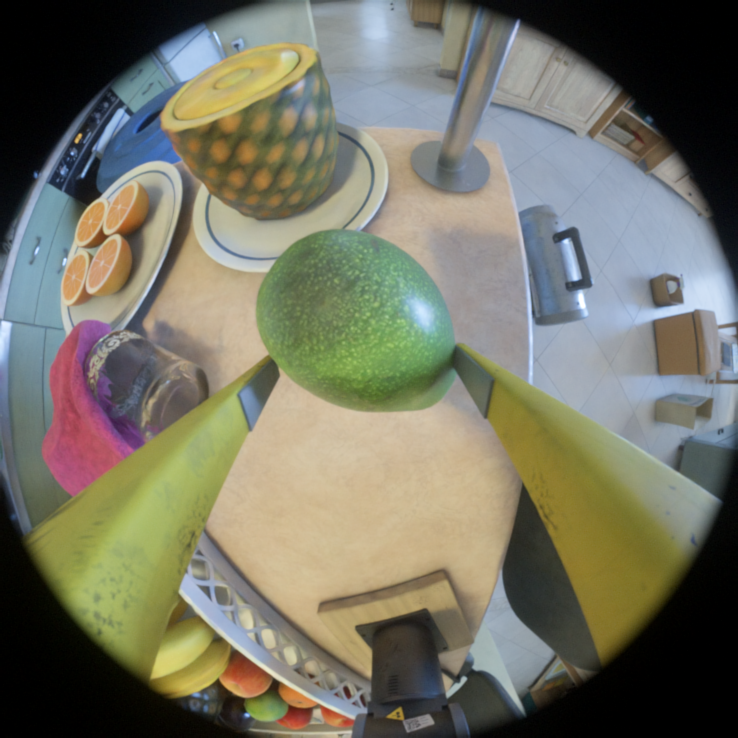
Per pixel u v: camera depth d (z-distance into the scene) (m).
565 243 0.730
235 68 0.082
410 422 0.203
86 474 0.168
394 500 0.202
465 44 0.784
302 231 0.203
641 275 1.041
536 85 0.806
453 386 0.202
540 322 0.877
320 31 1.216
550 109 0.952
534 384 1.070
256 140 0.101
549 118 1.034
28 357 0.421
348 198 0.202
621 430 1.032
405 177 0.209
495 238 0.203
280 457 0.207
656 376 1.021
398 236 0.207
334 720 0.130
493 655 0.647
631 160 1.045
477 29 0.058
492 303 0.202
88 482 0.167
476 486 0.199
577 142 1.078
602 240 1.062
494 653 0.658
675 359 0.863
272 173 0.130
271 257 0.198
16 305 0.347
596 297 1.060
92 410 0.127
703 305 0.986
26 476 0.362
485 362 0.077
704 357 0.642
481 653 0.678
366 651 0.181
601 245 1.062
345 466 0.205
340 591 0.201
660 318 0.959
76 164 0.420
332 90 1.165
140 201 0.182
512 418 0.057
